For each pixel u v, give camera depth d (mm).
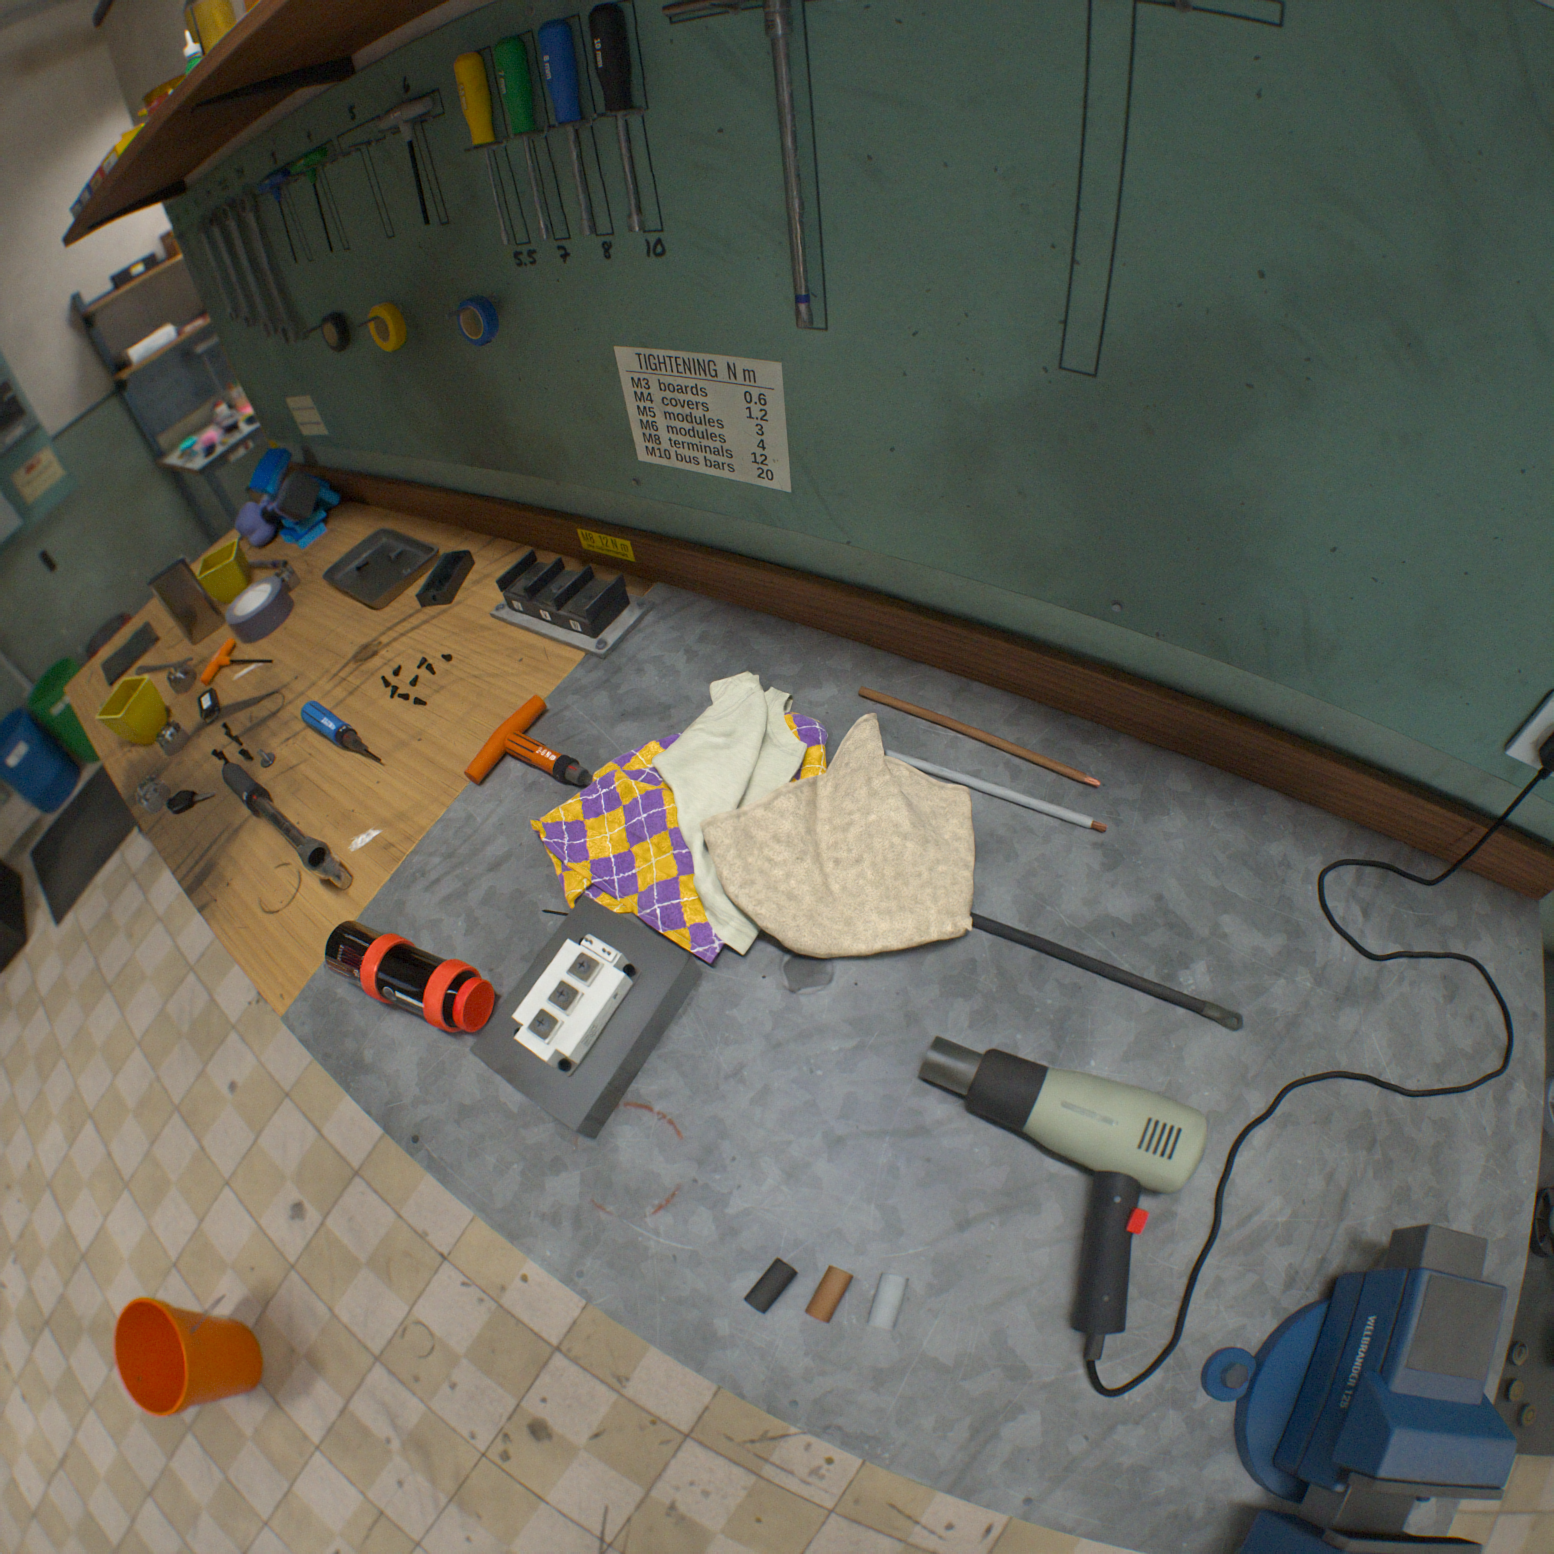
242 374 1098
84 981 1510
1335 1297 328
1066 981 555
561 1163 490
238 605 973
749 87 401
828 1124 502
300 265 772
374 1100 522
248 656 949
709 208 503
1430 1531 180
